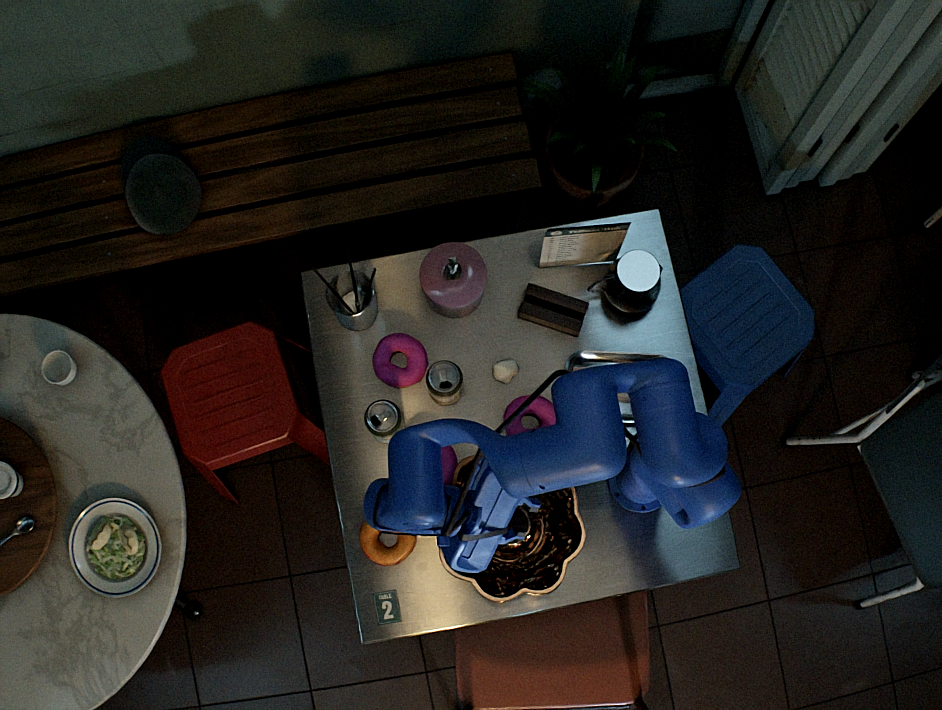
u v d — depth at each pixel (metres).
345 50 2.324
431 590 1.902
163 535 1.923
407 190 2.390
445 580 1.906
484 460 1.514
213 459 2.255
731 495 1.524
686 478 1.352
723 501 1.519
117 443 1.961
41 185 2.400
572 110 2.551
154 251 2.361
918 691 2.563
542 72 2.616
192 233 2.370
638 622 2.179
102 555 1.906
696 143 2.899
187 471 2.700
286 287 2.808
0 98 2.162
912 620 2.606
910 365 2.758
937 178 2.880
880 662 2.583
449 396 1.885
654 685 2.578
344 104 2.439
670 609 2.621
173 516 1.931
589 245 1.916
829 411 2.731
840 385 2.746
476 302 1.965
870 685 2.570
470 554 1.587
